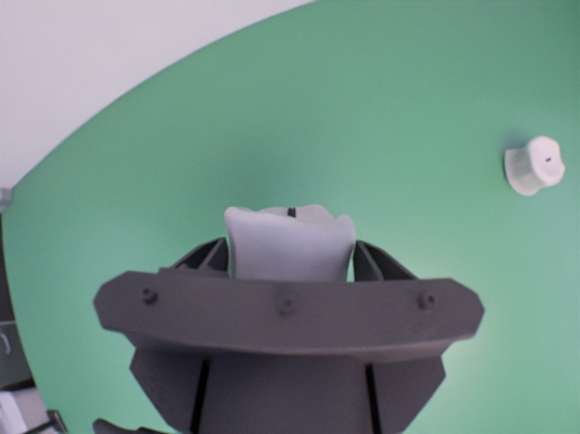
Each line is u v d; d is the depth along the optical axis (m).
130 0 0.299
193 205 0.406
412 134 0.377
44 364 0.405
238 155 0.409
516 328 0.306
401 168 0.372
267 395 0.061
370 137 0.385
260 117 0.415
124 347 0.385
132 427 0.357
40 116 0.390
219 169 0.410
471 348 0.314
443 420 0.298
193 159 0.420
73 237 0.436
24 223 0.471
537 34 0.372
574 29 0.359
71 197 0.452
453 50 0.391
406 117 0.383
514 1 0.392
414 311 0.065
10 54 0.241
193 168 0.417
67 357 0.398
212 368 0.078
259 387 0.063
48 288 0.430
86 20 0.286
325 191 0.382
